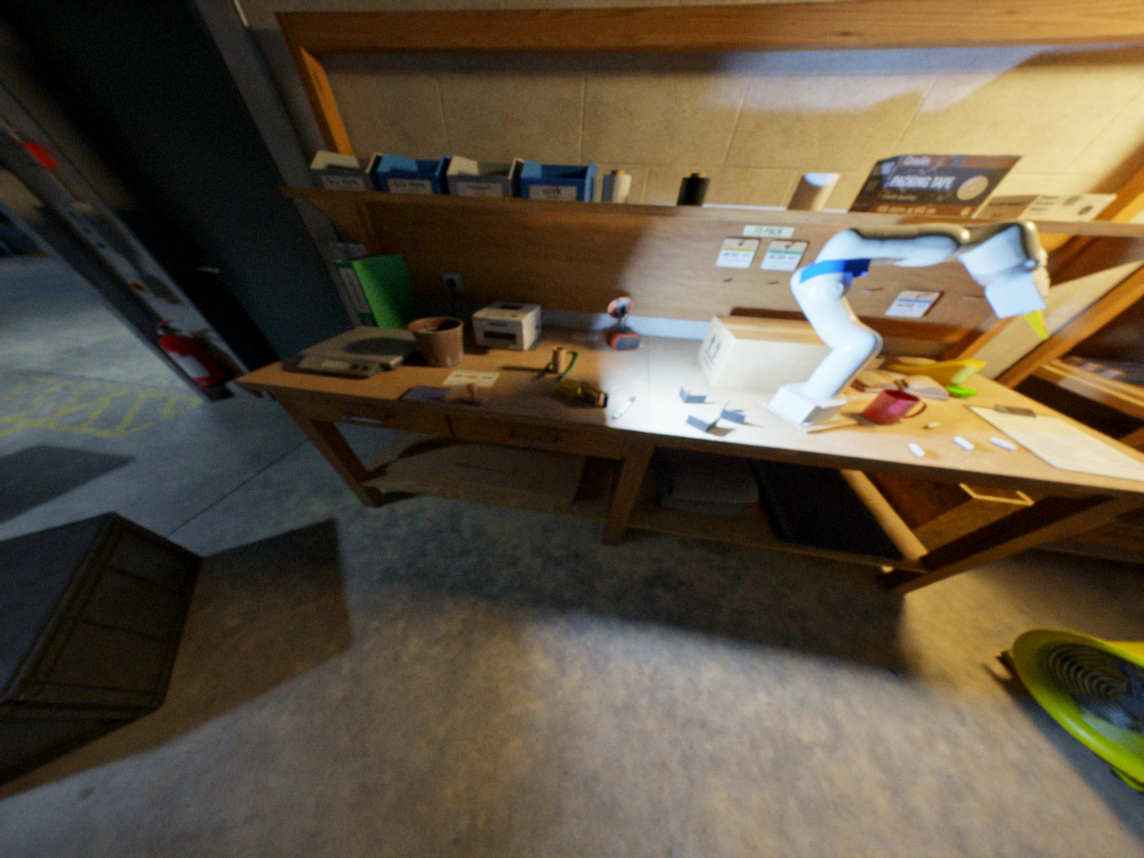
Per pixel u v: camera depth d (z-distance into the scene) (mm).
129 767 827
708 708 961
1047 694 970
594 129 992
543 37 826
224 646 1045
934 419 905
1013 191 943
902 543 1230
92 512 1450
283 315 1894
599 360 1162
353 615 1134
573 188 864
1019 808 830
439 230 1231
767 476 1486
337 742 873
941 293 1109
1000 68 799
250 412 2142
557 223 1148
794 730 929
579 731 908
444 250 1281
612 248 1176
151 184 1481
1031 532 902
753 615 1186
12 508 1454
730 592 1254
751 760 875
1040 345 1218
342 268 1107
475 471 1343
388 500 1567
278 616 1123
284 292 1778
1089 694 973
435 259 1313
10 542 933
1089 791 861
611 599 1213
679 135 970
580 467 1388
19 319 3371
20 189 1421
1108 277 1047
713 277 1189
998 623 1201
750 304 1236
